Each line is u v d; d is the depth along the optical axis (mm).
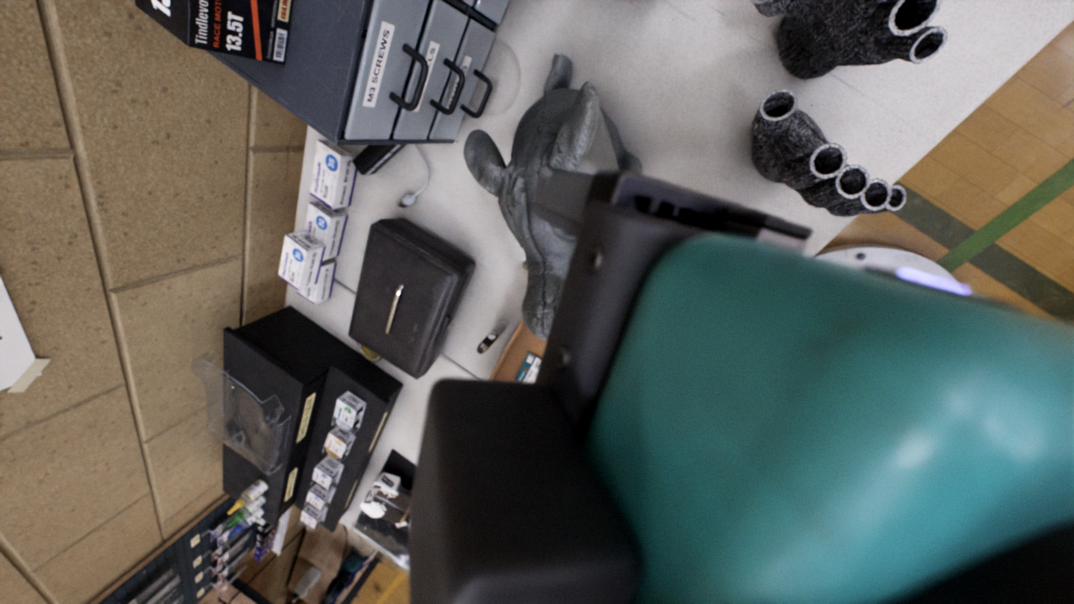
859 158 408
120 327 631
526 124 414
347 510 1203
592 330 56
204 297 741
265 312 927
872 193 289
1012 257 937
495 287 639
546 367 70
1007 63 344
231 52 296
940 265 992
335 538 2517
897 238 998
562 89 422
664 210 68
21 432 591
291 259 656
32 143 417
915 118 380
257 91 595
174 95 504
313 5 306
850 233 1028
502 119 514
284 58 334
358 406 772
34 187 439
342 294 772
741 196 460
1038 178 863
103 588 1021
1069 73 782
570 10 436
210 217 653
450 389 57
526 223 346
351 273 737
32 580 795
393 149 564
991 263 956
